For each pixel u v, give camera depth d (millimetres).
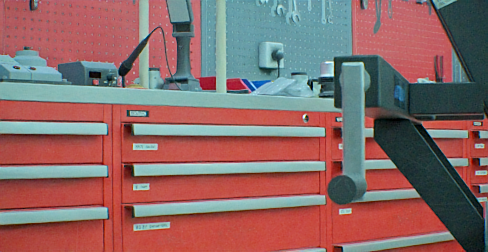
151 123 2405
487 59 1204
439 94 1218
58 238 2124
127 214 2265
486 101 1204
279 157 2641
